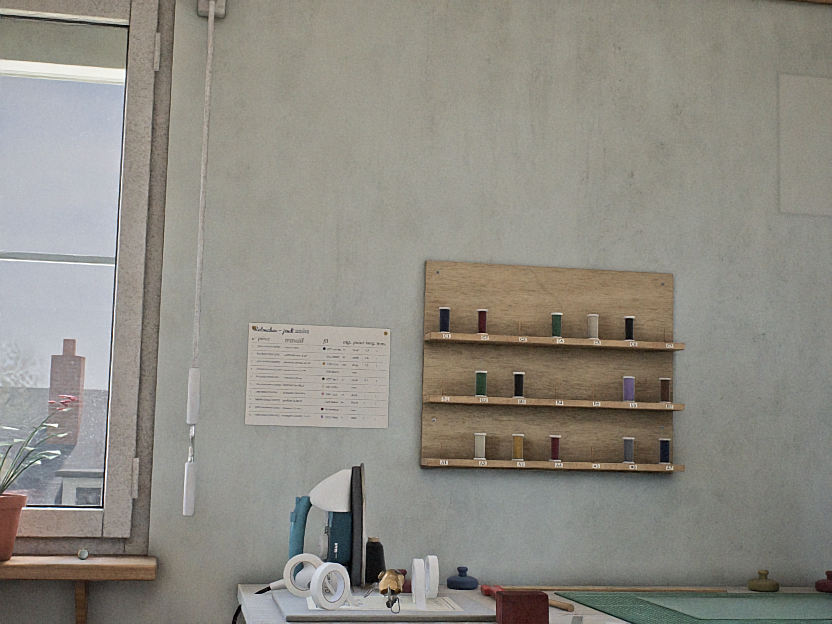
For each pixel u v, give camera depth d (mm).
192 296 2494
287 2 2599
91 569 2238
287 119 2572
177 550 2434
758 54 2797
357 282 2562
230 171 2537
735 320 2715
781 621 2063
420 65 2640
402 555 2518
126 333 2473
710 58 2773
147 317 2508
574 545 2590
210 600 2436
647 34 2750
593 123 2702
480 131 2650
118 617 2399
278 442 2495
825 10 2842
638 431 2632
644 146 2719
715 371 2693
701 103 2757
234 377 2493
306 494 2495
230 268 2515
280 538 2475
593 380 2625
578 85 2705
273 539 2472
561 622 2004
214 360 2489
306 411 2511
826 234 2780
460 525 2548
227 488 2466
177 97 2533
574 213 2671
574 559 2586
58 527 2408
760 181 2763
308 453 2504
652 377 2651
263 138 2558
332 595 2190
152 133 2551
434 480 2548
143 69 2538
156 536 2430
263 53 2578
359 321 2554
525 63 2687
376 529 2514
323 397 2521
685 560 2633
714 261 2721
